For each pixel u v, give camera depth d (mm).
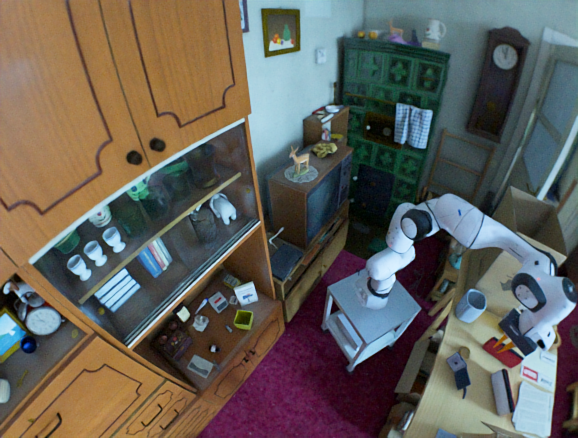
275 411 1389
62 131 315
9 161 252
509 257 781
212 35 472
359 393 1434
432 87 1443
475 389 753
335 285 1366
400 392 1257
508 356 762
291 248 1511
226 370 1185
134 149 453
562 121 929
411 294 1936
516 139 1634
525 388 680
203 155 818
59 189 348
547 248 647
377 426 1261
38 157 294
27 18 176
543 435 508
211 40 477
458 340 922
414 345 1505
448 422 687
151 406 782
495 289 899
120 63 347
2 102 207
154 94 436
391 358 1581
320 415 1354
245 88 632
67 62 269
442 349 907
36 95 251
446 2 1327
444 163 2268
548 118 1142
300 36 1287
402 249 921
